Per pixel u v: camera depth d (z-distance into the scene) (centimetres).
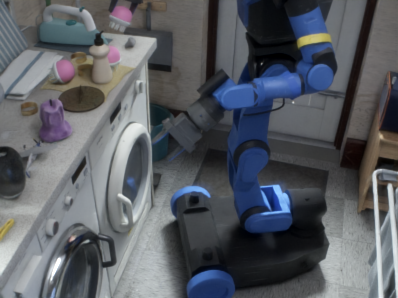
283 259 225.1
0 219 128.0
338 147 309.6
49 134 148.8
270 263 223.0
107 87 173.1
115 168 190.1
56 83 173.5
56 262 151.8
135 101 204.9
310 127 309.6
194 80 278.7
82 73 176.9
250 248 228.1
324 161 302.0
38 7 219.5
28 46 191.8
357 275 244.3
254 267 221.8
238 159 196.1
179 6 249.1
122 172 191.9
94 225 185.7
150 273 236.5
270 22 153.9
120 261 227.2
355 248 256.1
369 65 254.3
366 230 265.3
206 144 305.1
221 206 245.0
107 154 185.2
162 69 271.2
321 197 227.2
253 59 171.2
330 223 266.9
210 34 271.5
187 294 217.8
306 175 290.9
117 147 191.9
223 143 306.9
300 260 229.2
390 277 134.9
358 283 241.0
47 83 173.2
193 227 231.3
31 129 154.6
